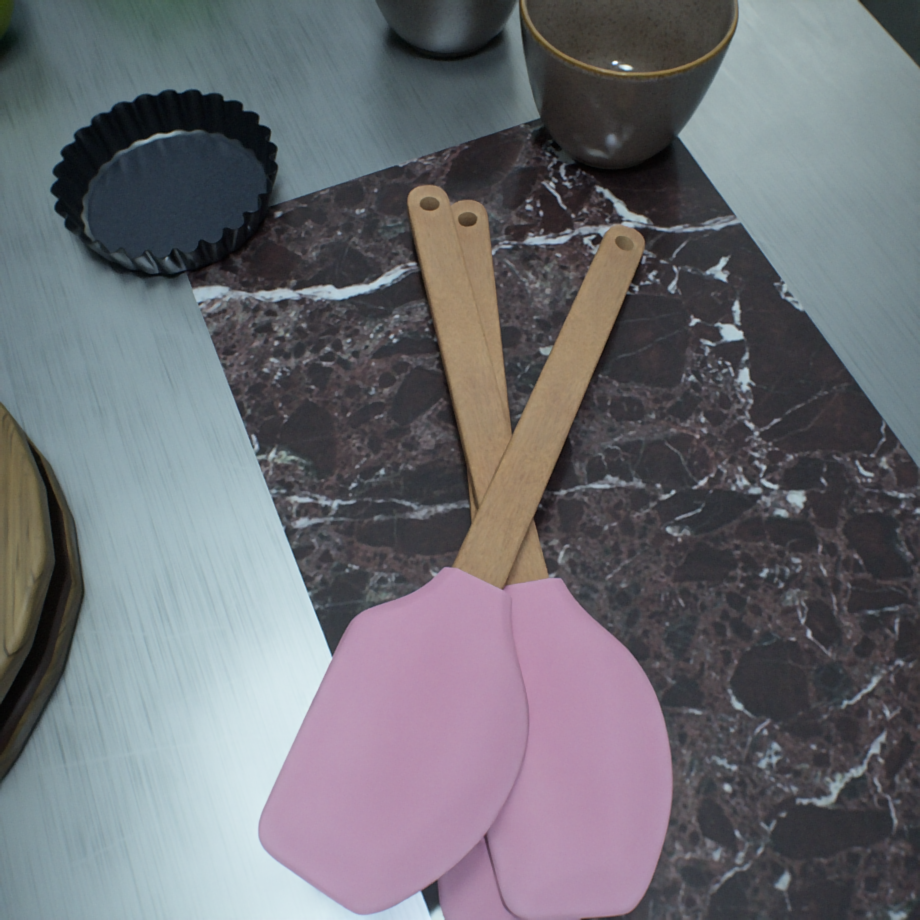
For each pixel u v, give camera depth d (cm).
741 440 39.6
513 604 33.6
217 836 33.0
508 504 34.4
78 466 39.5
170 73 49.7
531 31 40.6
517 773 30.0
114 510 38.5
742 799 33.3
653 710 32.5
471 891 31.0
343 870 27.2
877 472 38.9
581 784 30.7
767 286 43.1
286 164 46.8
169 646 36.0
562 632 33.1
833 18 51.1
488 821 29.0
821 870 32.2
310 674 35.5
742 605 36.4
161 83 49.4
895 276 43.4
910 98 48.4
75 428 40.3
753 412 40.2
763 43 50.3
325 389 40.9
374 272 43.6
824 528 37.8
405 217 45.1
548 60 40.5
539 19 44.3
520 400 40.5
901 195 45.6
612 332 42.1
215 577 37.2
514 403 40.5
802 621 36.1
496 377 39.8
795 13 51.3
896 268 43.6
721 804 33.2
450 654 30.8
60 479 39.2
